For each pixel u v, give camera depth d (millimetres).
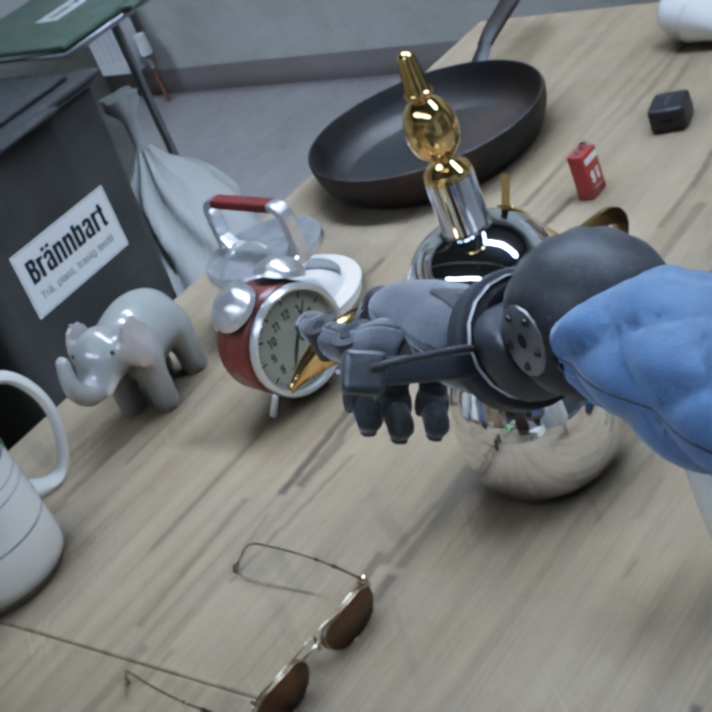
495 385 639
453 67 1604
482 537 973
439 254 904
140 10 4942
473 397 943
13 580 1088
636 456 986
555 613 886
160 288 2808
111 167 2684
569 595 895
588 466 951
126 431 1271
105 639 1028
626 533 924
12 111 2539
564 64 1616
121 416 1297
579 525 947
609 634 855
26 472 1273
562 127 1477
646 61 1541
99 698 975
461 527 990
